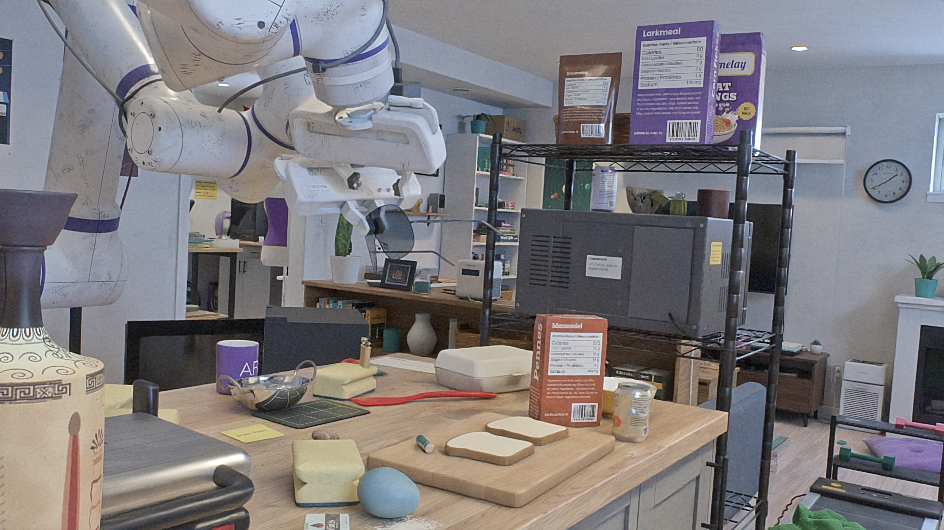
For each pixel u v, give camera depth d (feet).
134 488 2.501
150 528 2.318
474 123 21.496
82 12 3.935
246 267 27.333
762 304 19.662
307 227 17.625
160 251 14.706
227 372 5.112
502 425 4.333
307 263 17.714
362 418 4.755
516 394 5.664
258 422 4.528
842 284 18.636
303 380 5.010
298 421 4.566
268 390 4.626
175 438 2.909
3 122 12.245
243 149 3.774
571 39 17.417
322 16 2.746
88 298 5.248
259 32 2.193
